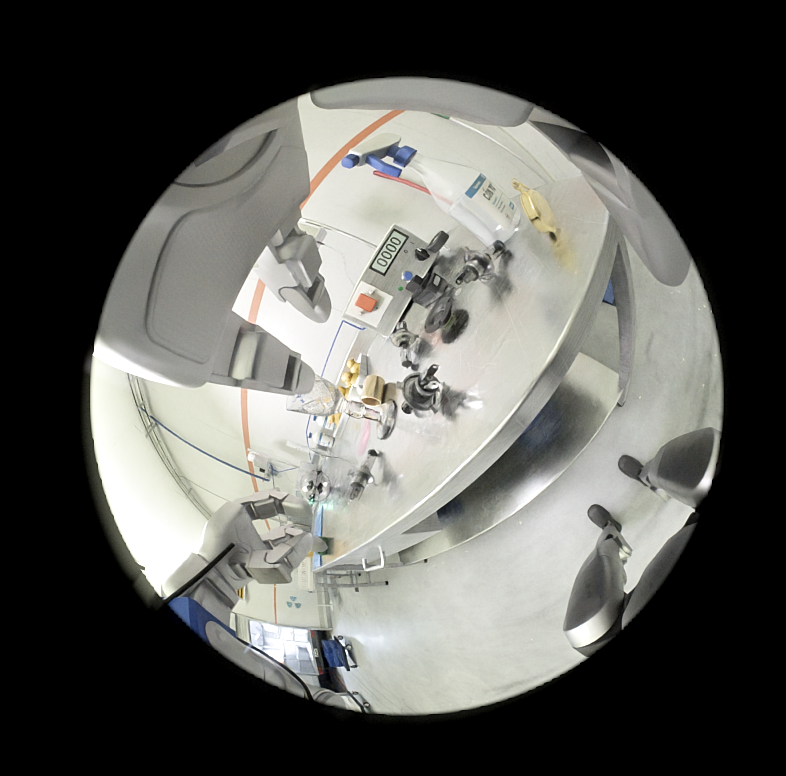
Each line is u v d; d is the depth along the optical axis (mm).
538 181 345
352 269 621
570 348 84
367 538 204
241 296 515
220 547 52
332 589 2305
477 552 720
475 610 465
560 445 474
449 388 171
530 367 98
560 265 81
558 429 501
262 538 115
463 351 169
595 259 51
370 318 409
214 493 1207
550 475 466
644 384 275
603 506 314
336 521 373
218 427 814
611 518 246
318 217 442
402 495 175
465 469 123
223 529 67
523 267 118
